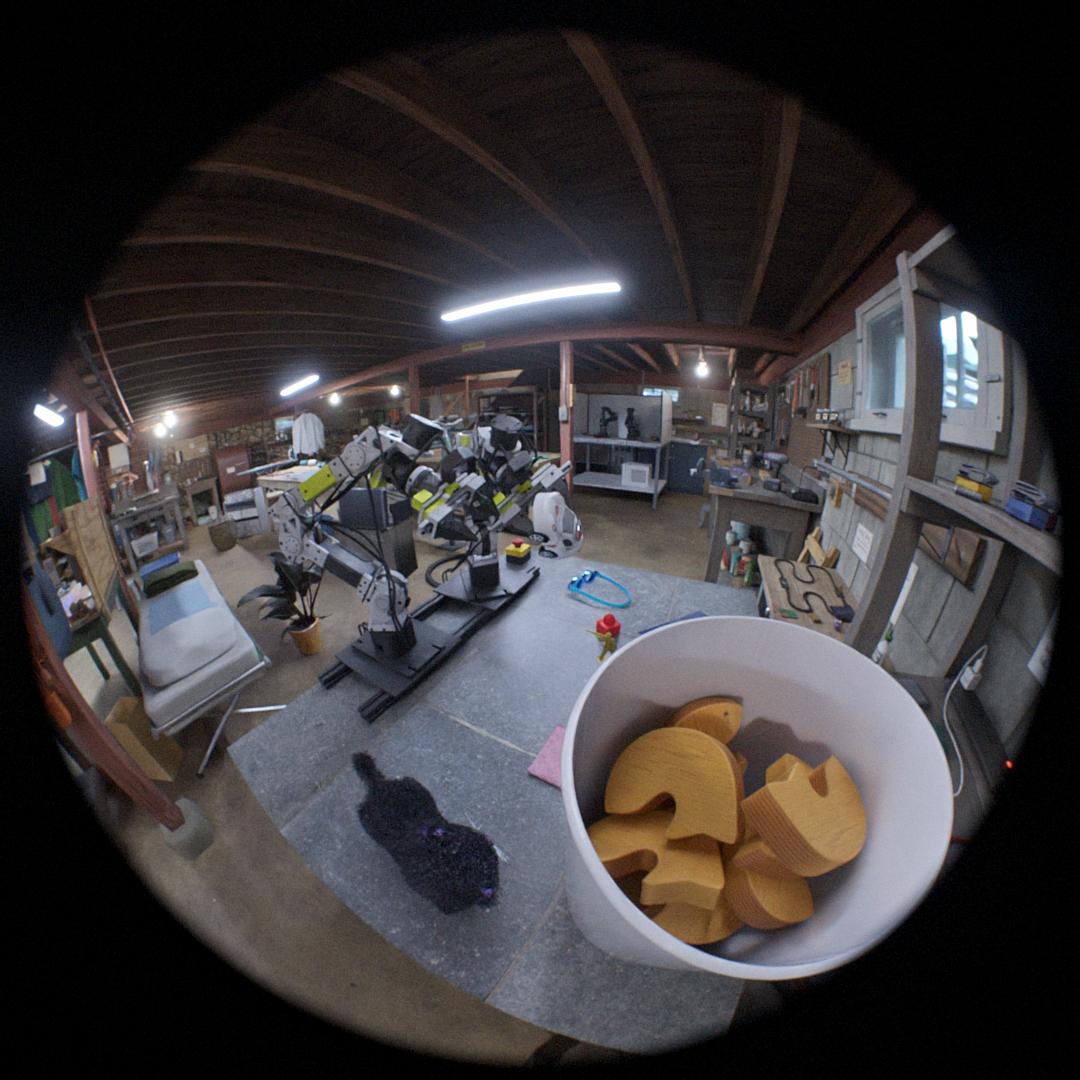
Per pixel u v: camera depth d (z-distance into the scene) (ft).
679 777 0.730
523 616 3.036
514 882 0.987
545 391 18.086
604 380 19.250
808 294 4.035
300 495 1.767
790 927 0.337
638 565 9.485
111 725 1.606
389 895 0.846
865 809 0.453
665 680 0.977
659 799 0.762
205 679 2.669
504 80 0.918
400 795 1.043
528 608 3.159
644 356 13.108
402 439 1.797
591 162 2.159
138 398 5.023
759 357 10.924
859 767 0.559
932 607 1.539
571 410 9.518
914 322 0.713
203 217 1.150
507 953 0.663
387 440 1.720
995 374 0.596
